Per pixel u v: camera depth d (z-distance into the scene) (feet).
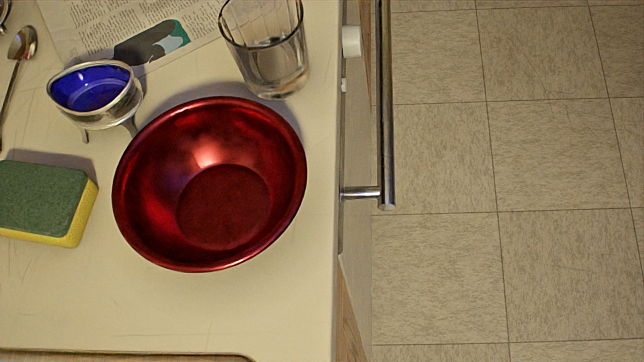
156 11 2.346
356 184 3.404
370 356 4.179
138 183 1.908
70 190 1.924
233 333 1.789
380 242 5.092
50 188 1.934
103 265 1.919
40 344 1.826
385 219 5.174
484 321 4.733
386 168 2.716
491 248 4.978
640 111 5.376
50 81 2.005
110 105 1.963
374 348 4.728
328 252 1.868
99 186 2.043
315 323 1.779
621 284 4.744
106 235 1.963
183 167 2.007
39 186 1.942
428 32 5.959
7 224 1.894
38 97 2.233
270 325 1.789
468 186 5.229
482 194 5.186
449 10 6.051
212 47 2.248
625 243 4.881
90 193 1.982
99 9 2.387
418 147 5.433
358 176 3.569
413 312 4.818
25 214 1.903
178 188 1.998
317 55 2.185
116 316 1.843
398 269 4.979
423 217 5.149
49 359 1.790
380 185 2.692
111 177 2.054
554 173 5.203
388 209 2.691
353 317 2.936
